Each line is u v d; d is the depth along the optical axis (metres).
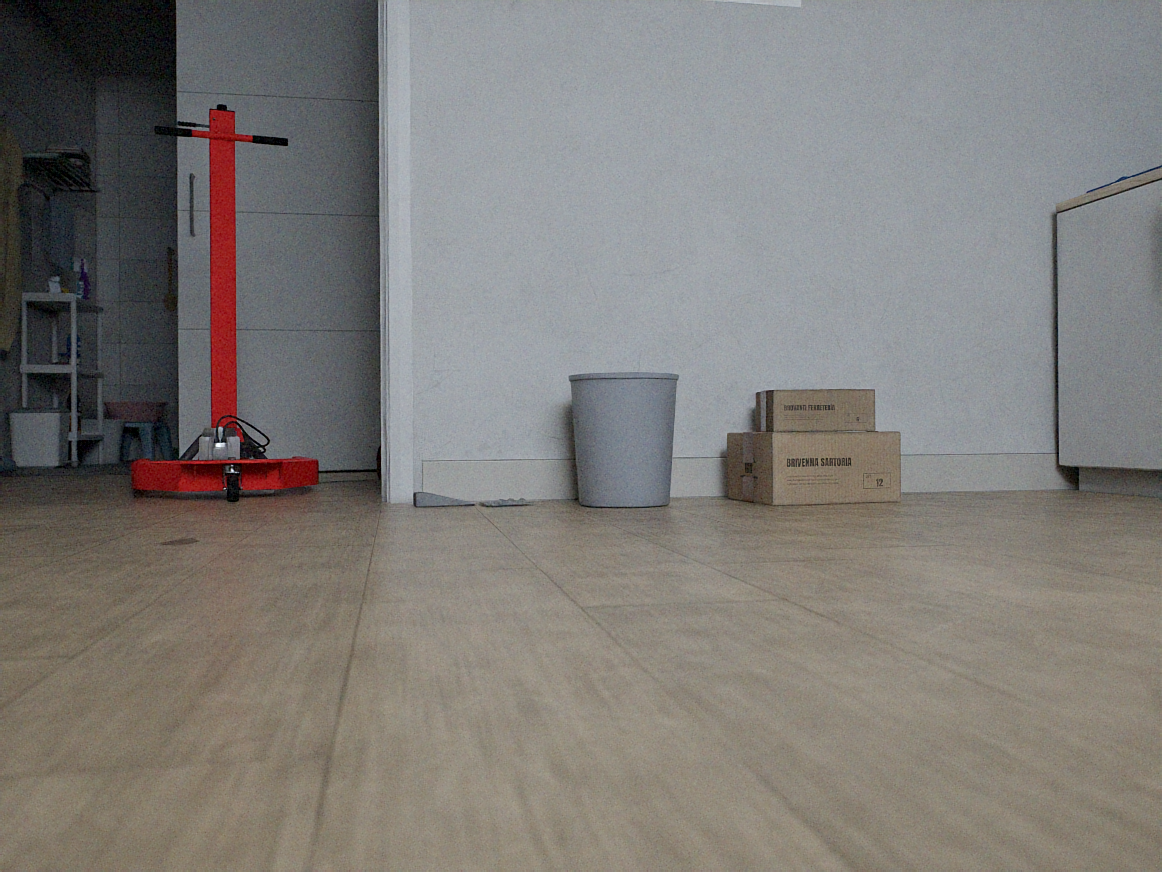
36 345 4.957
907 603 0.888
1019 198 2.468
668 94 2.311
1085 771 0.451
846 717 0.538
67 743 0.503
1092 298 2.315
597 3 2.282
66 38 5.420
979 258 2.448
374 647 0.722
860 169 2.394
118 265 5.978
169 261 5.991
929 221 2.425
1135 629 0.767
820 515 1.801
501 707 0.563
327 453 3.886
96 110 5.960
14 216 4.381
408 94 2.192
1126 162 2.521
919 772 0.451
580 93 2.274
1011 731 0.511
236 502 2.252
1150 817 0.397
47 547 1.379
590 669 0.651
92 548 1.363
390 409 2.186
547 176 2.260
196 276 3.803
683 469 2.302
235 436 2.563
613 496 2.002
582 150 2.274
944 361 2.430
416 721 0.537
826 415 2.110
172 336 6.031
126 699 0.586
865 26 2.398
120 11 5.079
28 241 4.860
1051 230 2.483
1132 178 2.185
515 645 0.726
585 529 1.576
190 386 3.798
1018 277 2.466
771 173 2.354
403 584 1.020
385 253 2.196
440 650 0.711
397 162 2.187
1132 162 2.524
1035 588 0.966
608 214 2.284
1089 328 2.326
